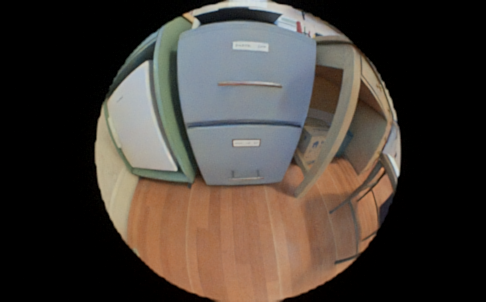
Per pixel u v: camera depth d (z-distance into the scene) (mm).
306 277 132
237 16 96
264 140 354
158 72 141
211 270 203
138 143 284
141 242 155
